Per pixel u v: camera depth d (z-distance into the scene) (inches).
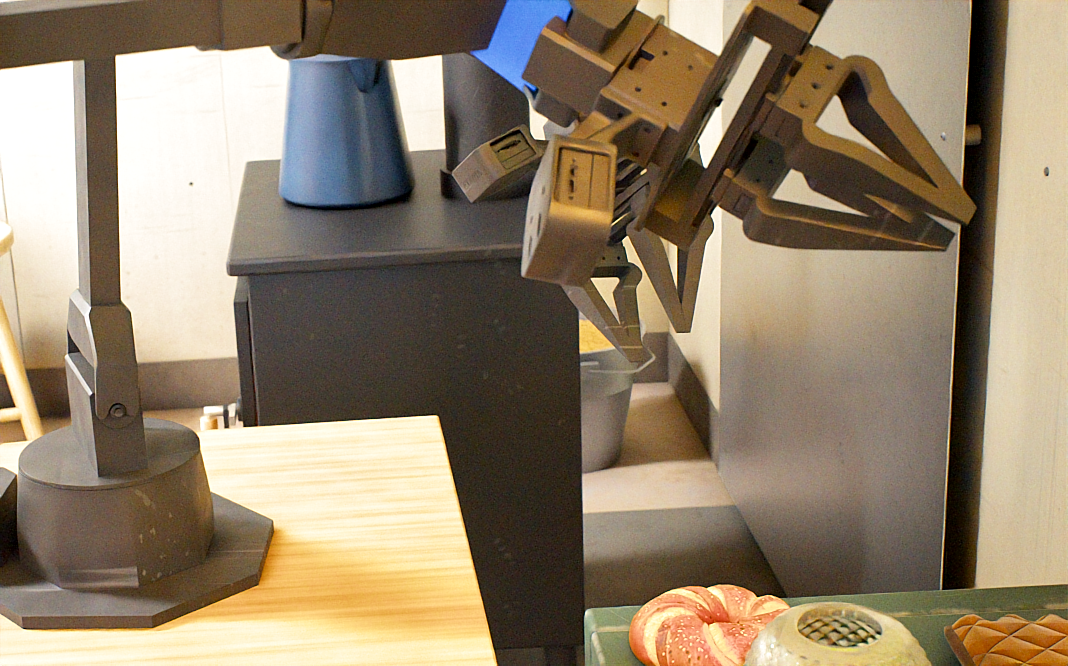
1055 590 45.29
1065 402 57.57
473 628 42.70
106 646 43.12
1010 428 62.60
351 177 80.73
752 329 96.89
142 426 45.10
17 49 25.20
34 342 131.50
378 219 79.16
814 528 85.96
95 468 45.36
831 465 82.12
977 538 66.69
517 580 79.49
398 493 50.81
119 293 44.91
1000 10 61.19
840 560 81.53
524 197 81.15
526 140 45.10
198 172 127.12
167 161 126.93
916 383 68.82
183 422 130.11
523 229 75.80
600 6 27.75
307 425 56.52
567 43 27.86
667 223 30.38
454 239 75.03
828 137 26.70
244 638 43.02
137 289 130.01
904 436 70.75
